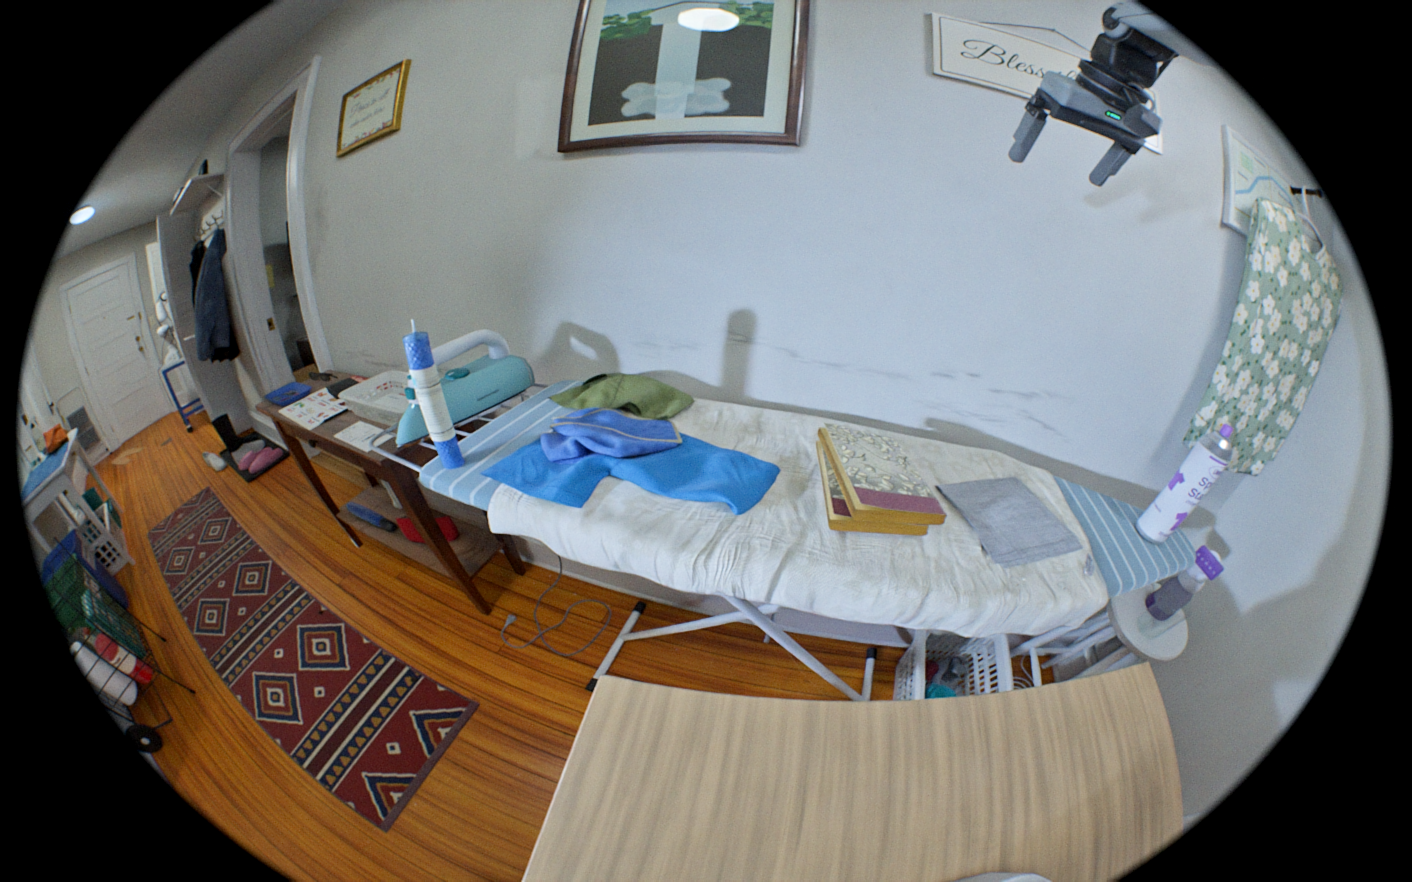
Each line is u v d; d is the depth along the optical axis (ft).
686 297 2.122
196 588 2.440
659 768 0.661
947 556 1.224
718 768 0.669
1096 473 1.941
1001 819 0.395
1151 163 0.804
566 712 2.725
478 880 0.875
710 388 2.423
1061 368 1.703
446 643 3.160
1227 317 1.035
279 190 4.316
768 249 1.848
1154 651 1.330
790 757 0.696
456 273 2.390
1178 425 1.535
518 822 1.582
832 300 1.918
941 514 1.227
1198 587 1.318
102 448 3.435
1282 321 0.673
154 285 3.726
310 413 2.523
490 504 1.379
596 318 2.342
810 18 0.937
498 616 3.598
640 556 1.245
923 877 0.283
